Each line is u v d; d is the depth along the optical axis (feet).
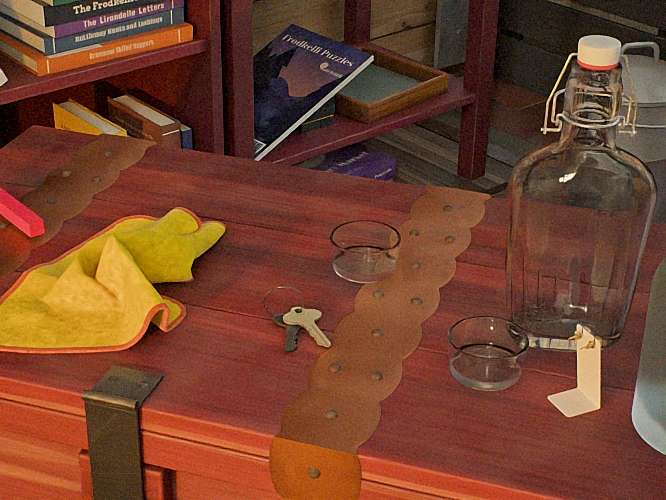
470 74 7.382
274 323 3.044
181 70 6.067
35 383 2.815
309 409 2.737
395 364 2.893
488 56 7.319
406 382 2.839
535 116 8.448
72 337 2.963
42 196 3.599
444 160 7.914
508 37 8.836
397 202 3.613
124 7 5.529
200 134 6.115
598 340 2.675
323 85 6.705
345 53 6.839
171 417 2.728
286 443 2.651
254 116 6.710
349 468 2.628
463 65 9.170
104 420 2.769
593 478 2.559
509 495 2.535
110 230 3.423
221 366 2.882
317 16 8.054
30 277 3.164
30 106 6.884
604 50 2.629
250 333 3.004
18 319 3.020
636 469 2.586
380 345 2.959
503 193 7.450
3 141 6.857
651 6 7.850
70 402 2.802
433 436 2.669
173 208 3.557
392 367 2.882
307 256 3.331
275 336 2.994
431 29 8.800
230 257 3.320
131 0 5.538
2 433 2.990
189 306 3.105
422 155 7.973
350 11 8.019
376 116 7.003
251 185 3.692
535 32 8.626
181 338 2.980
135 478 2.820
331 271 3.265
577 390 2.819
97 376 2.840
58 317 3.037
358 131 6.896
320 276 3.242
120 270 3.027
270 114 6.678
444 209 3.562
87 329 2.994
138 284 2.944
